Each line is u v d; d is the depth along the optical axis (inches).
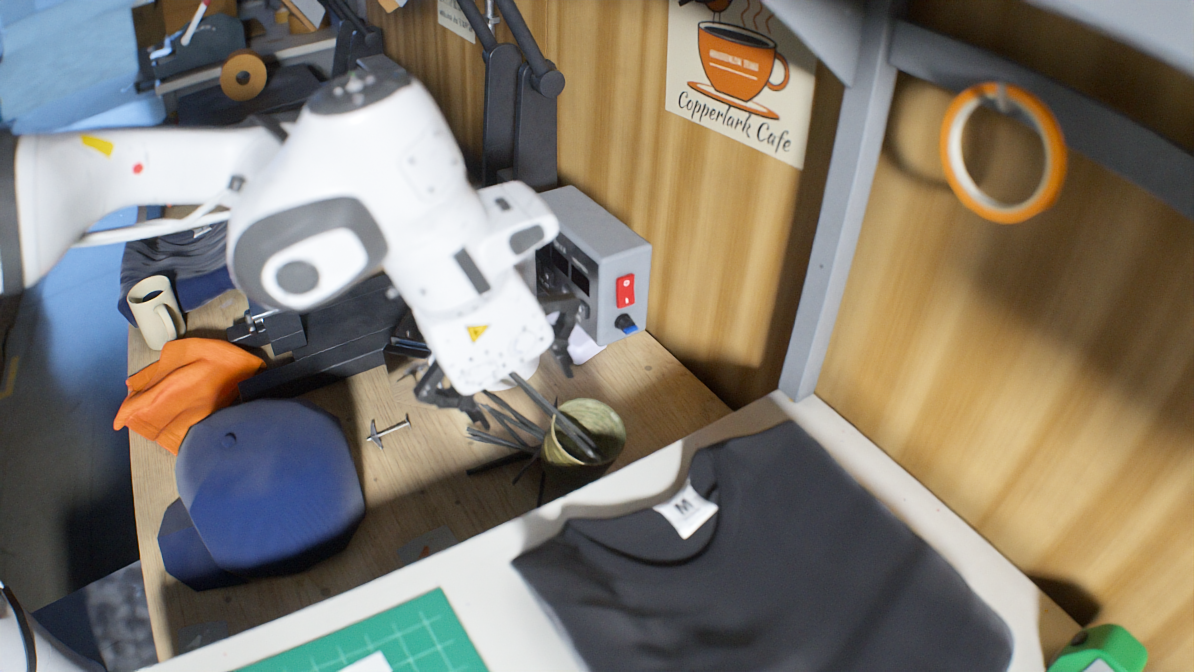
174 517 25.41
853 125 20.25
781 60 24.29
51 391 71.63
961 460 22.90
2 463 60.02
